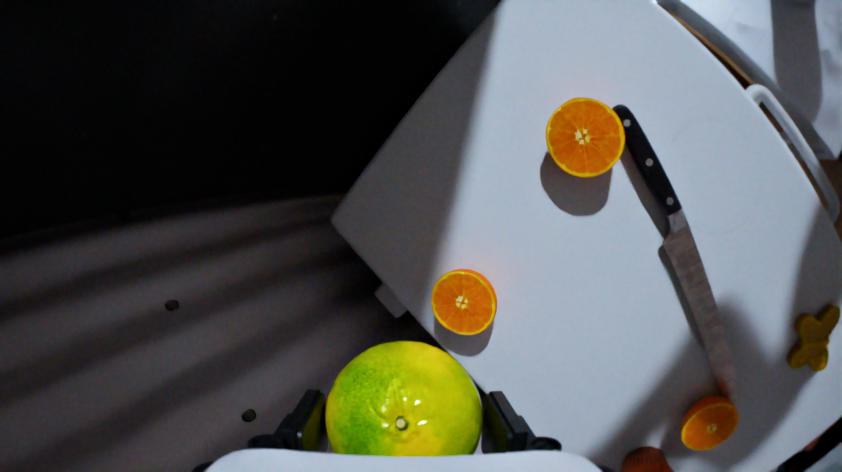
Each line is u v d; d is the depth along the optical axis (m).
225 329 0.352
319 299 0.495
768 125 0.204
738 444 0.266
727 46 0.316
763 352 0.243
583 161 0.277
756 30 0.268
